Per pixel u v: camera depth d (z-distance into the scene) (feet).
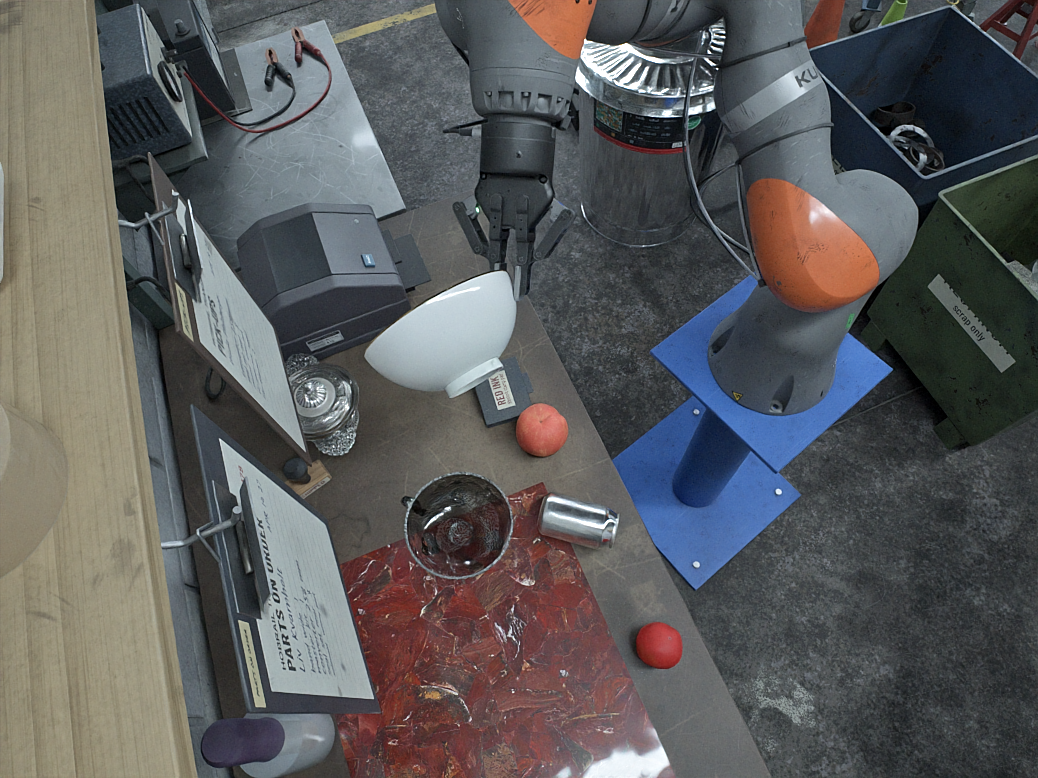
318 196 4.569
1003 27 8.681
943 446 6.328
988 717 5.226
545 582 3.114
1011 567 5.758
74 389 1.392
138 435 1.363
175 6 4.656
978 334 5.393
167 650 1.152
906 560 5.856
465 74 9.362
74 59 1.954
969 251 5.162
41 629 1.157
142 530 1.235
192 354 3.862
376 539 3.270
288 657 1.549
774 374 3.643
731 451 4.859
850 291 2.807
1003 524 5.939
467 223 2.177
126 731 1.070
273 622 1.543
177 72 4.289
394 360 2.072
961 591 5.697
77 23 2.045
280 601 1.646
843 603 5.725
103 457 1.311
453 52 9.616
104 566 1.205
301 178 4.663
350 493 3.392
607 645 2.965
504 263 2.223
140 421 1.397
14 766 1.053
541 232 7.901
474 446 3.469
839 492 6.190
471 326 2.035
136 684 1.104
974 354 5.531
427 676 2.954
